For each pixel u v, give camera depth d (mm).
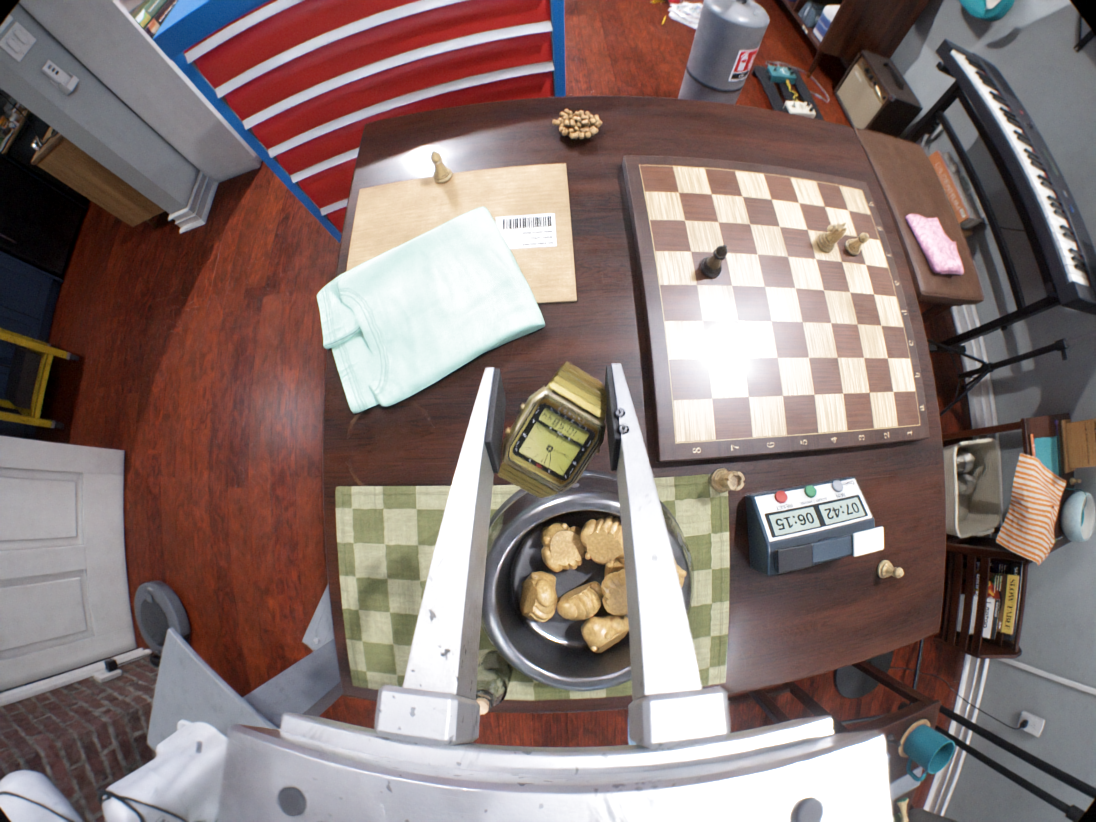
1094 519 526
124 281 1419
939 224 774
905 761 520
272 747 55
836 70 1403
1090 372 582
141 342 1354
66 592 865
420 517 453
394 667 430
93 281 1449
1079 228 475
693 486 445
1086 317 574
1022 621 701
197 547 1214
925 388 444
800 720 73
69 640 818
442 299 473
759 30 757
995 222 768
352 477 464
